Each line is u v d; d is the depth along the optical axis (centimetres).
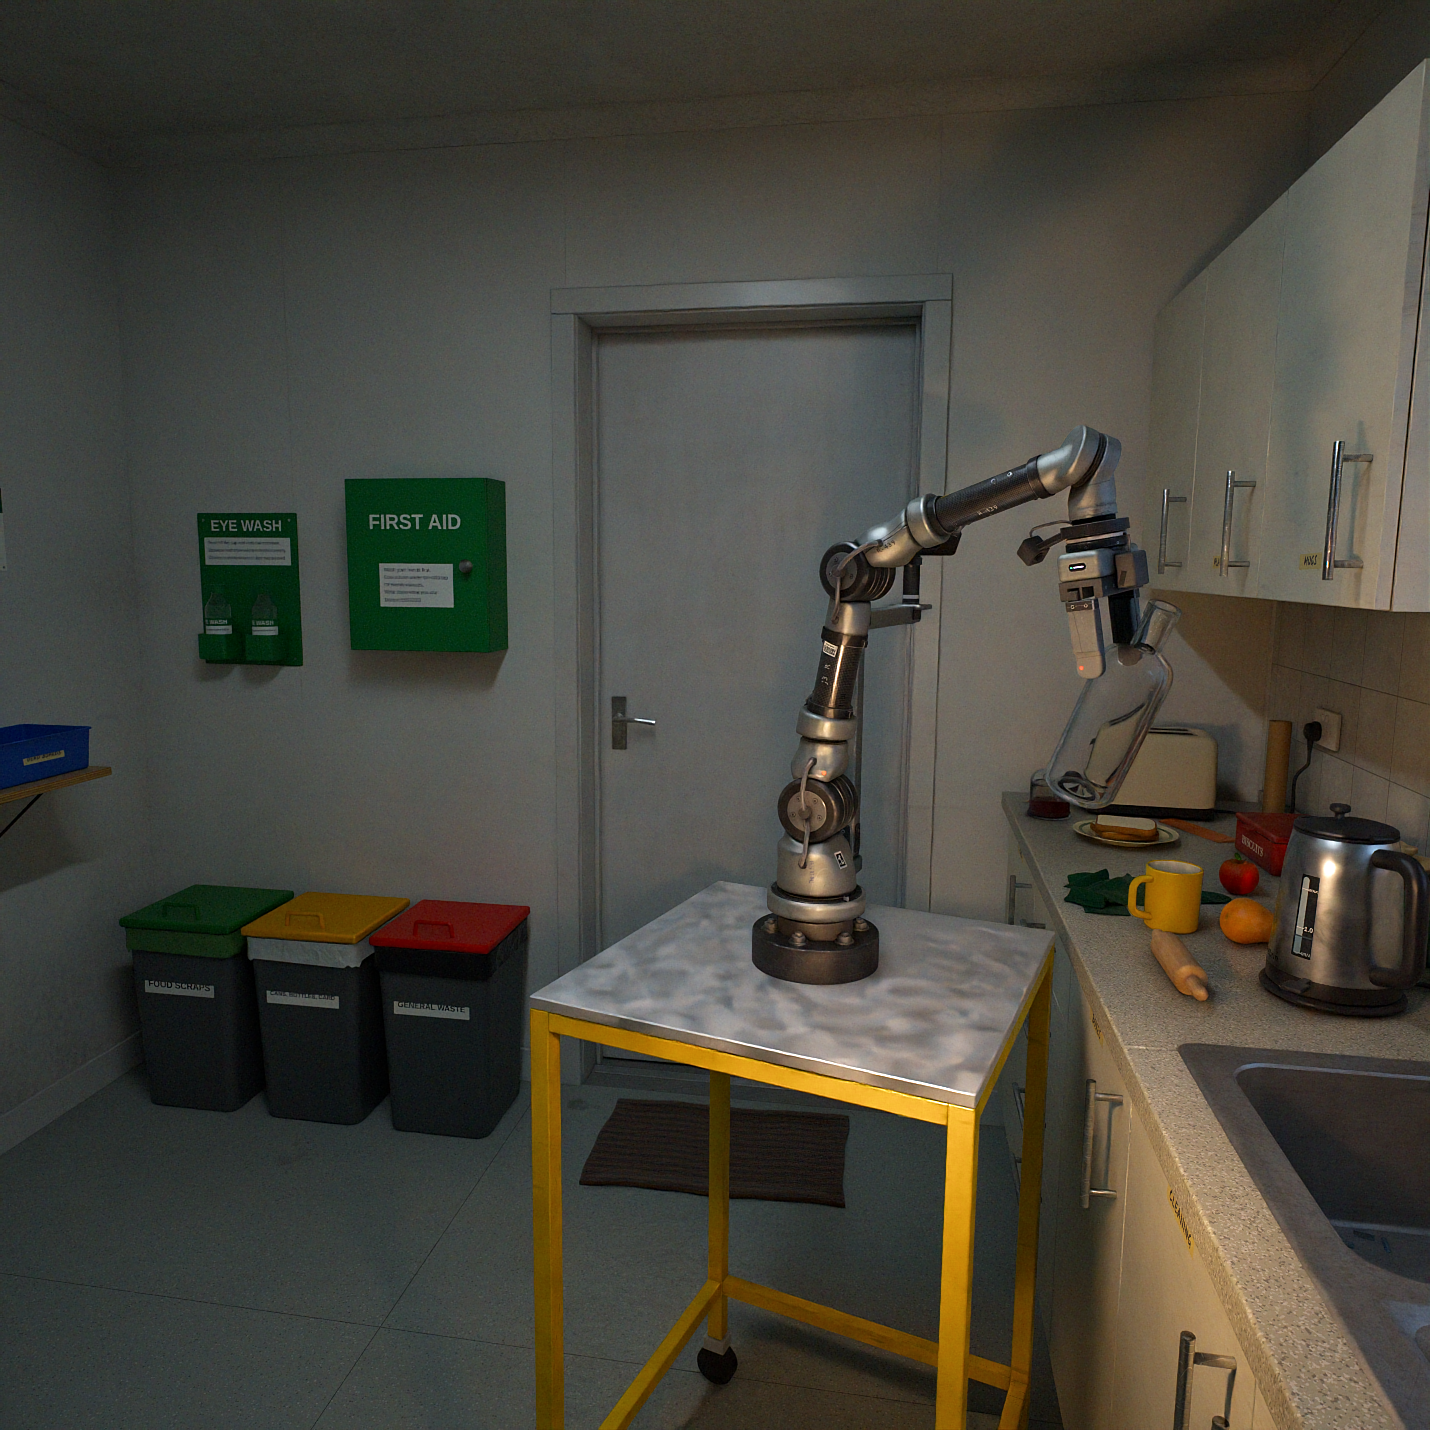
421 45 229.9
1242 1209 92.7
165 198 287.2
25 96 255.2
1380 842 130.3
